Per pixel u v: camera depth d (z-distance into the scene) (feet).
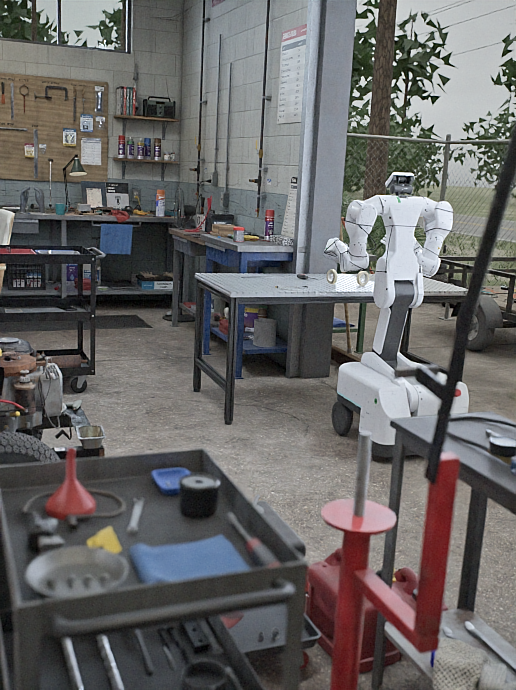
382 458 13.013
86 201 24.784
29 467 5.096
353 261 13.415
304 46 17.008
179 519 4.785
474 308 3.988
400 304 13.436
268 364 18.869
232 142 21.408
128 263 26.315
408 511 11.007
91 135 24.888
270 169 19.033
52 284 24.870
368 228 13.037
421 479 12.198
